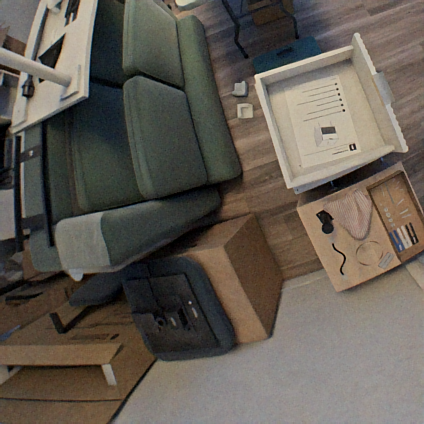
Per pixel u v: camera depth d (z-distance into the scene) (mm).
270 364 381
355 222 651
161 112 856
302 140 736
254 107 1351
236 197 1136
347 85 810
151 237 500
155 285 498
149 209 568
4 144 857
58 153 469
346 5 1635
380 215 657
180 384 303
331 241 657
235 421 205
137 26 907
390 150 632
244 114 1312
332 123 758
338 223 686
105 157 601
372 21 1582
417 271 600
